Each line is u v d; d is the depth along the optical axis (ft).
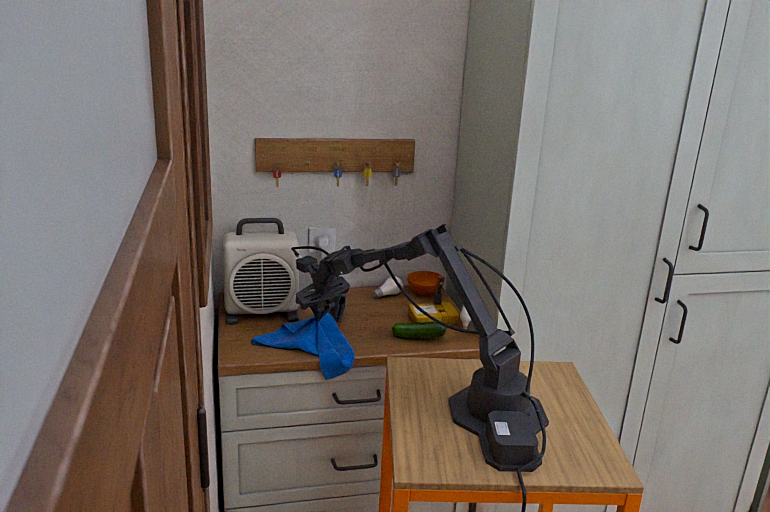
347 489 6.272
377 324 6.371
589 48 5.302
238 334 6.051
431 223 7.171
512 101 5.509
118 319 1.364
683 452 7.059
